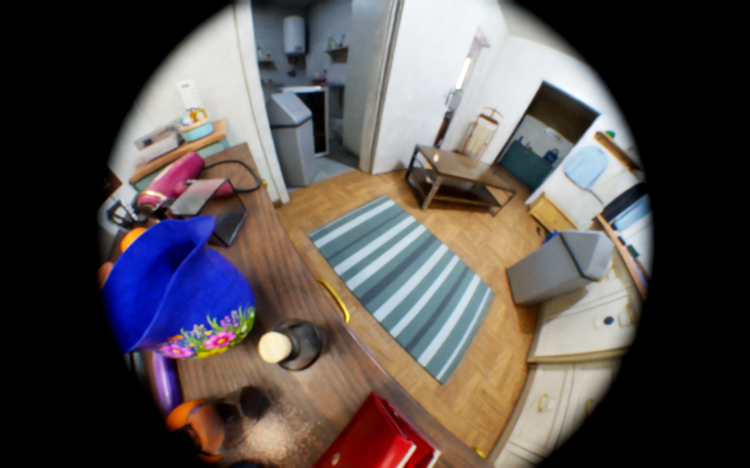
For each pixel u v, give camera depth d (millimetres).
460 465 66
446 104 1278
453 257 1168
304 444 75
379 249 1105
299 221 1146
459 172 1171
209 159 316
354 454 54
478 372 678
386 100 1007
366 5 526
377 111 1118
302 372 119
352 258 1030
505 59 1164
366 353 142
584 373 299
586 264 479
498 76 1423
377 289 933
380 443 53
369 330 788
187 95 234
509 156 2963
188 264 51
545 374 512
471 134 2419
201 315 60
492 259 1237
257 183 269
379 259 1058
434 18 498
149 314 53
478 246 1300
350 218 1232
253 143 718
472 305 945
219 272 83
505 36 875
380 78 873
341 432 87
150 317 53
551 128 1973
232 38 245
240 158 325
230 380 93
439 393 606
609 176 849
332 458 59
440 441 87
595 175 1018
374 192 1486
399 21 500
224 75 350
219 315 73
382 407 87
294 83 2282
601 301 417
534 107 2017
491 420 485
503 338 816
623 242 411
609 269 455
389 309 870
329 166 1671
